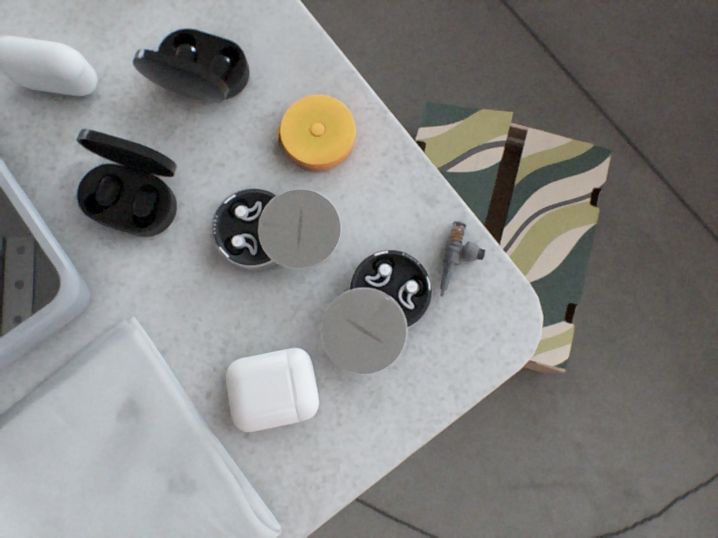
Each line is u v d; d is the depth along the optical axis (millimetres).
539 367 1030
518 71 1226
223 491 351
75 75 383
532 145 1076
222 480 354
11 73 388
